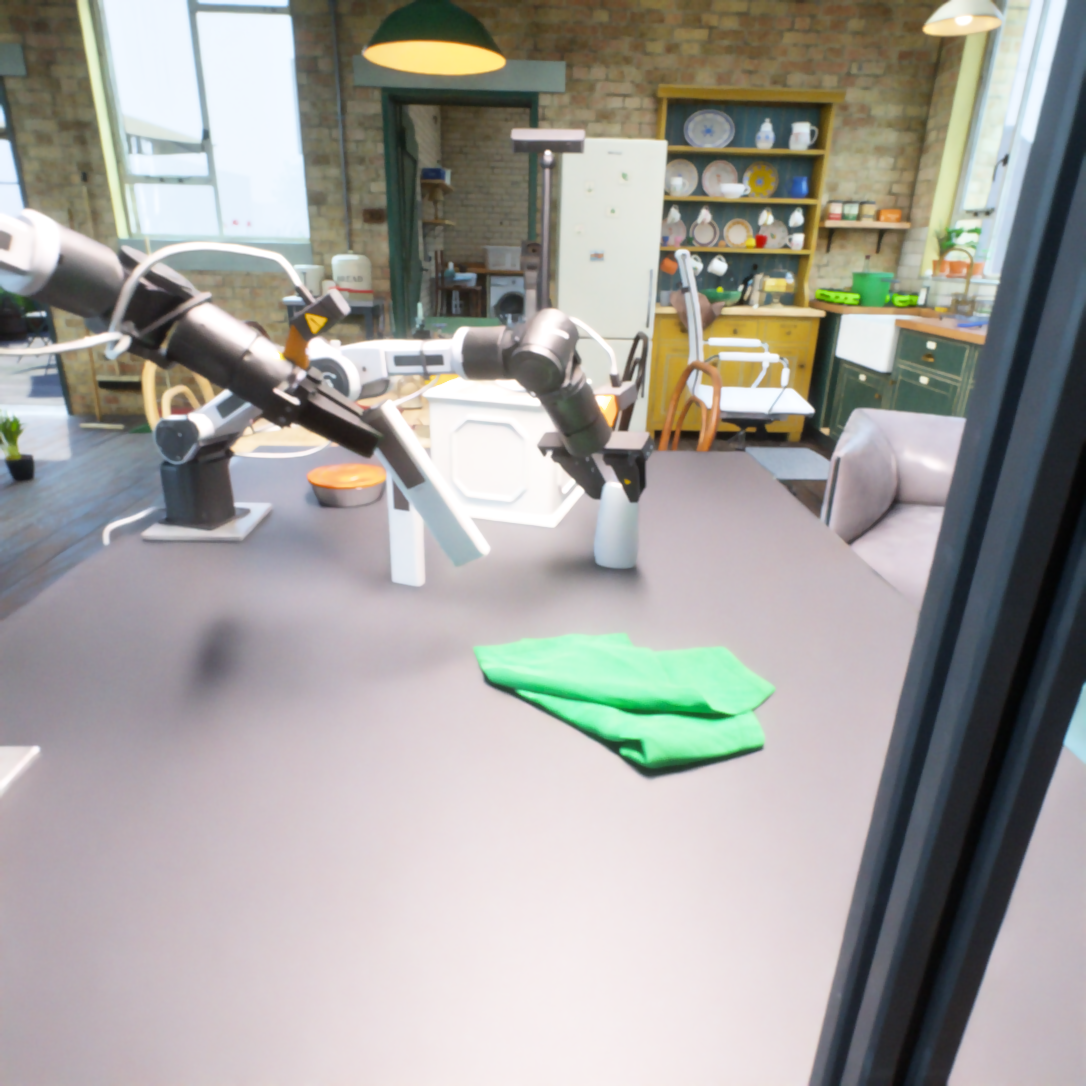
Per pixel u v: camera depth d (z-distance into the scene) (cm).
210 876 48.0
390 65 233.1
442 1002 40.4
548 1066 37.4
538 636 78.4
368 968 42.2
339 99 460.6
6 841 50.3
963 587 12.9
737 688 69.2
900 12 452.8
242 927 44.5
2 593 266.4
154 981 41.2
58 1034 38.3
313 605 83.9
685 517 114.2
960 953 14.6
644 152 420.3
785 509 118.9
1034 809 13.2
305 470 132.7
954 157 455.5
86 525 330.4
